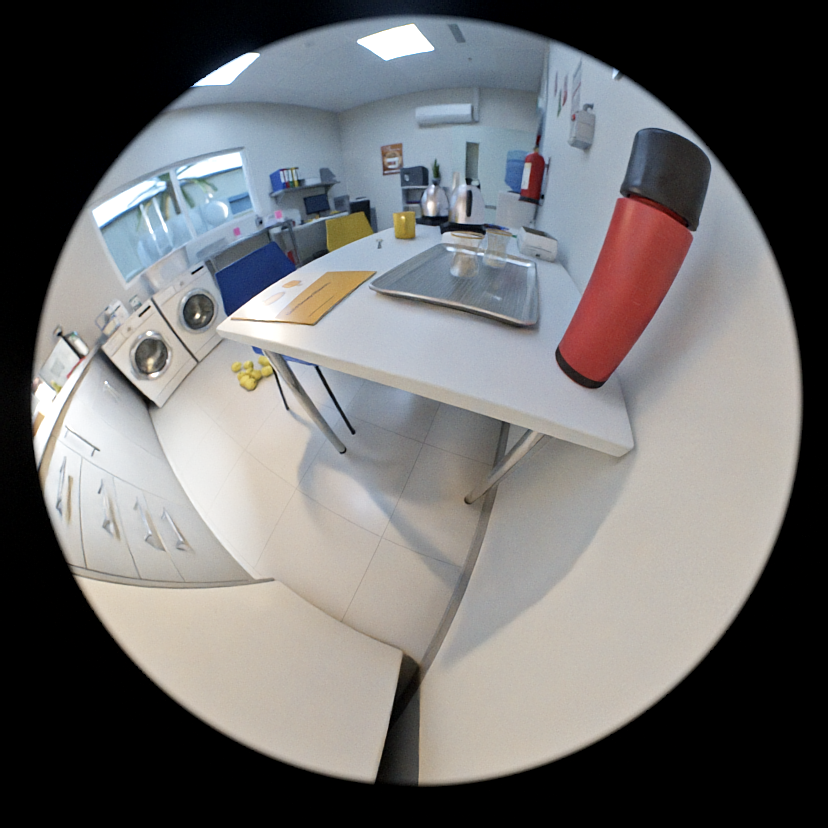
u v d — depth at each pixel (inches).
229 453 35.65
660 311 5.19
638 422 6.28
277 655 7.41
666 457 4.18
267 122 30.90
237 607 10.27
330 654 10.90
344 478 33.66
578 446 11.27
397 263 16.84
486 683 5.32
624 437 6.14
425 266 15.92
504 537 17.63
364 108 51.74
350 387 45.76
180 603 5.32
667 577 2.05
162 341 38.79
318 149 67.13
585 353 6.76
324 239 114.76
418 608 21.25
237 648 5.55
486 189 80.66
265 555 24.47
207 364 55.91
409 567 25.14
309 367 50.37
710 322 2.46
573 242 16.82
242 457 35.28
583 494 8.91
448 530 28.38
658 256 2.74
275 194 63.58
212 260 46.57
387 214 119.85
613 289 4.60
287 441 37.83
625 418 6.66
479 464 34.63
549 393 7.60
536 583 8.82
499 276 14.77
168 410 43.39
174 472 30.59
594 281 5.31
